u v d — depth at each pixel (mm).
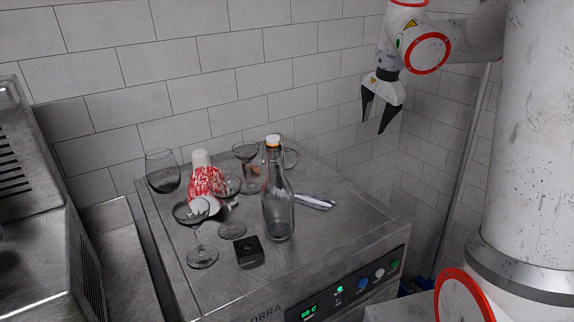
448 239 1409
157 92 857
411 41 543
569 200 228
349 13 1072
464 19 562
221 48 898
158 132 902
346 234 658
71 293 476
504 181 259
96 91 781
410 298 514
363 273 649
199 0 819
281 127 1117
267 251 626
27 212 622
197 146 982
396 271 725
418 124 1374
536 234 244
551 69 216
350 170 1402
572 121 215
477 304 280
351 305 688
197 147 983
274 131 1108
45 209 638
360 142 1362
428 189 1428
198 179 709
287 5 947
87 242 729
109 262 832
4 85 494
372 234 654
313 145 1229
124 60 786
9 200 597
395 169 1569
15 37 660
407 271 1704
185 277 579
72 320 491
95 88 777
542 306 243
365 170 1457
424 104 1319
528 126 235
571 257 237
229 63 928
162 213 744
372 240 639
